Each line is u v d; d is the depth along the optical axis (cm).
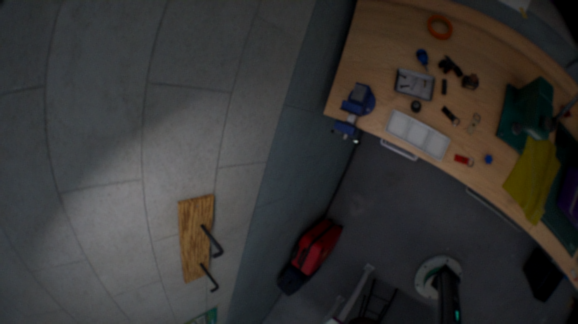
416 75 48.7
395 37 49.9
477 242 85.6
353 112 58.9
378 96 60.4
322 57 64.5
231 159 57.0
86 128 22.4
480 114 35.4
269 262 129.9
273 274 155.5
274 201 90.1
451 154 45.6
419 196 122.1
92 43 15.8
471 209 91.0
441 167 48.7
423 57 42.9
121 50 21.1
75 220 25.0
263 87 52.2
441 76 42.7
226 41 36.3
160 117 34.6
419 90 49.4
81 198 25.5
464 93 38.1
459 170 44.0
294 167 88.9
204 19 29.4
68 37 11.2
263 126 60.5
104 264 34.2
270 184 80.3
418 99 50.6
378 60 57.1
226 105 46.3
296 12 44.3
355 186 159.4
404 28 46.3
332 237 148.2
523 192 24.3
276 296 231.6
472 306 78.1
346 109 60.7
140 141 33.3
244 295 129.7
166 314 65.5
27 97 8.9
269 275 148.1
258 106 54.6
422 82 47.9
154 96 31.3
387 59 54.6
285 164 81.7
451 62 35.9
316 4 47.2
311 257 137.6
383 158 139.6
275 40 45.7
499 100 28.4
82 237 27.3
